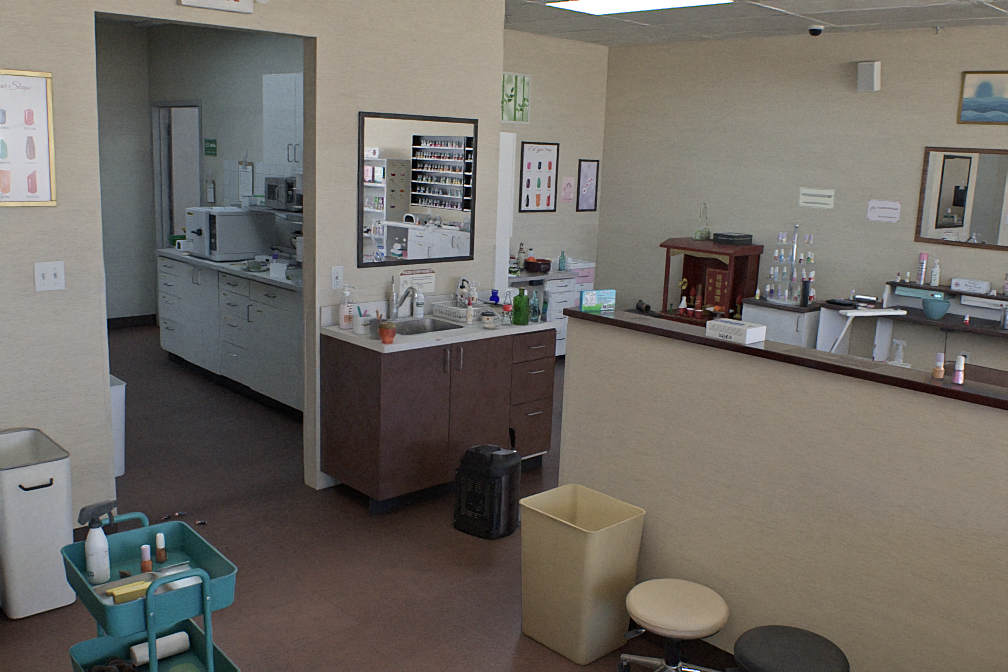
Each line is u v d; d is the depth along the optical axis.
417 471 4.488
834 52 6.875
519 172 7.938
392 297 4.774
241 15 4.004
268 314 5.924
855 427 2.706
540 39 7.835
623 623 3.309
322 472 4.737
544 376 5.010
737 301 7.591
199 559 2.401
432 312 5.039
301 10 4.199
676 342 3.151
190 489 4.658
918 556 2.605
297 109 5.892
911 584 2.629
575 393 3.525
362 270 4.691
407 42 4.634
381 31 4.517
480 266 5.247
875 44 6.639
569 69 8.139
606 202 8.671
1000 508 2.424
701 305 8.000
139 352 7.555
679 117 7.965
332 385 4.545
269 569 3.826
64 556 2.245
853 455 2.720
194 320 6.750
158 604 2.088
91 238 3.730
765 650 2.663
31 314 3.619
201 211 6.482
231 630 3.331
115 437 4.730
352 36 4.409
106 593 2.237
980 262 6.278
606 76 8.487
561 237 8.446
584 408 3.499
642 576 3.379
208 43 7.340
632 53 8.253
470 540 4.200
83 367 3.799
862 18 6.074
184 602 2.131
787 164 7.268
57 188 3.604
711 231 7.859
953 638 2.553
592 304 3.453
